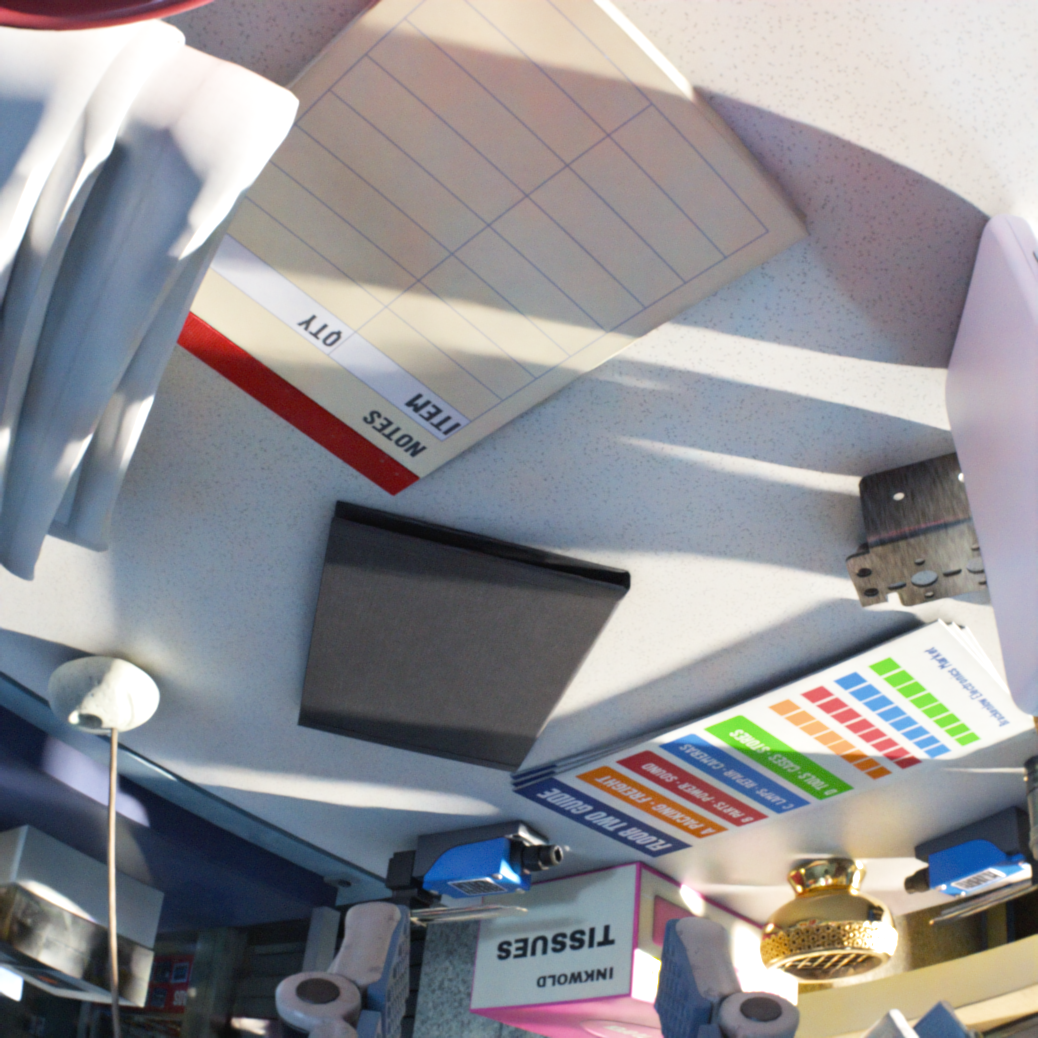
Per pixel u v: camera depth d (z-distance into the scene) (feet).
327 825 1.686
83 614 1.233
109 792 1.220
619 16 0.589
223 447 0.961
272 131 0.387
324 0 0.603
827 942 1.492
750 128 0.655
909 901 1.802
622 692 1.243
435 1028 2.533
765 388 0.842
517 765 1.366
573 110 0.633
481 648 1.143
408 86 0.628
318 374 0.841
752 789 1.397
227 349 0.825
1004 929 4.722
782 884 1.736
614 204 0.689
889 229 0.704
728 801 1.433
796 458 0.903
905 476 0.886
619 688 1.236
